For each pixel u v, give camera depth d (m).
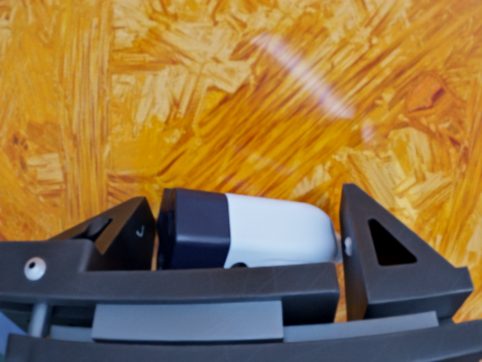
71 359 0.069
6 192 0.157
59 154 0.148
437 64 0.125
